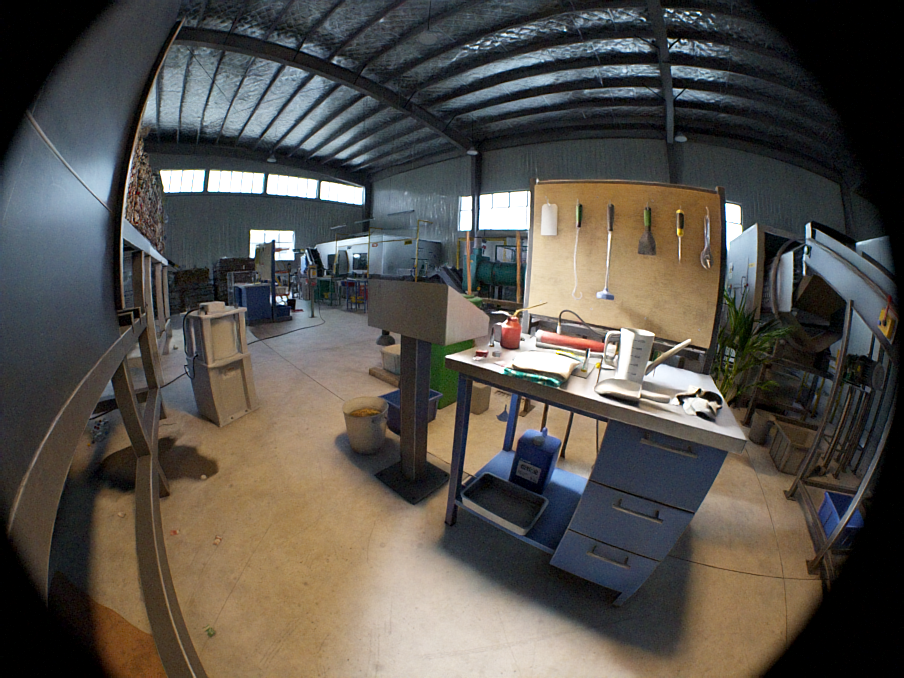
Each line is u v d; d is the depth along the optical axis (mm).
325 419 2066
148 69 387
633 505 605
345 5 3718
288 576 788
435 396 2095
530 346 1136
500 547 1035
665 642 375
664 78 3762
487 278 7239
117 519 633
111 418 1363
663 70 3491
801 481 574
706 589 501
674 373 828
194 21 2242
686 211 745
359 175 18225
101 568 336
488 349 1064
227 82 5891
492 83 7431
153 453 935
